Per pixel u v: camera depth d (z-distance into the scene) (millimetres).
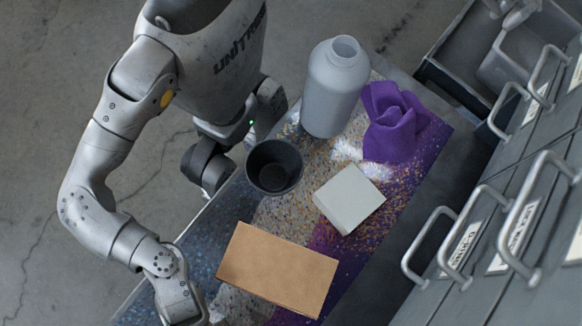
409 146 666
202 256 606
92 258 1446
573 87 324
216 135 820
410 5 1907
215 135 821
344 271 610
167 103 504
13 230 1455
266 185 640
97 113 460
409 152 669
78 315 1372
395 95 675
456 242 389
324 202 591
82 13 1807
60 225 1477
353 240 626
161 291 445
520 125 430
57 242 1455
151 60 462
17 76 1682
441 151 683
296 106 696
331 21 1842
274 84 930
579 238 185
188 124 1641
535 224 253
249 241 529
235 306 585
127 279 1431
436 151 681
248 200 638
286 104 1004
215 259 606
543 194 268
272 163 652
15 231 1454
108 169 479
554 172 271
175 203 1534
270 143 607
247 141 1219
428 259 622
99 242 455
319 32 1818
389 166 668
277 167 650
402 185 658
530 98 453
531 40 887
